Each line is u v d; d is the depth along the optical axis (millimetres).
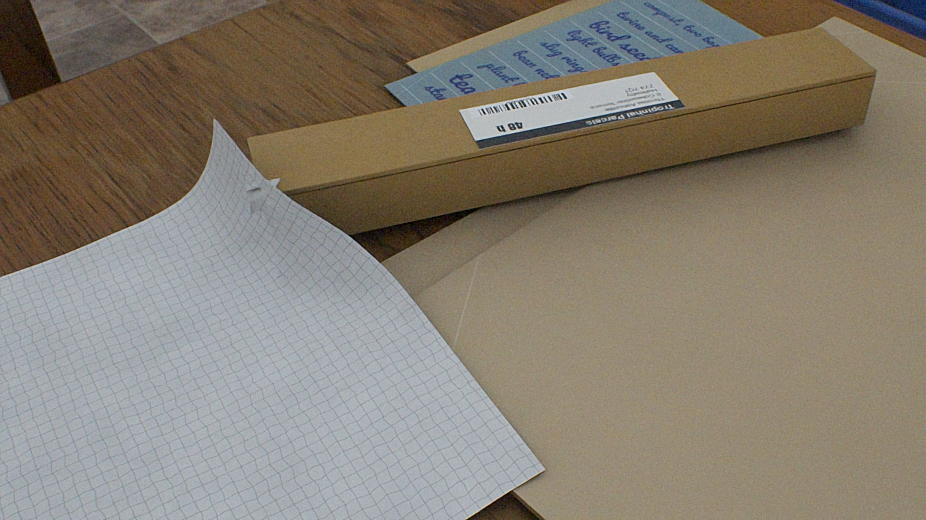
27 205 463
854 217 442
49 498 345
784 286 410
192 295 418
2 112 520
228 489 346
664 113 443
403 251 432
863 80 463
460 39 569
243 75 543
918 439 353
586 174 453
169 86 536
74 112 519
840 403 365
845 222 439
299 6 598
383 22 583
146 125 510
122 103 525
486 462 347
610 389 371
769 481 341
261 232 424
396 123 450
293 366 385
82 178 477
